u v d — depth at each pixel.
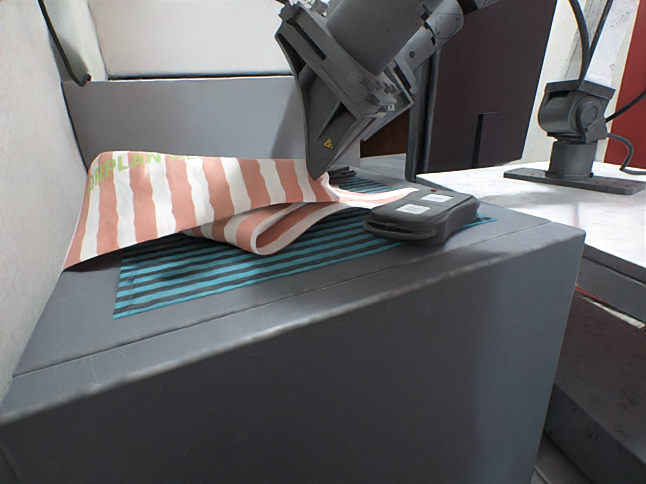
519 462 0.370
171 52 0.530
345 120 0.295
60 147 0.396
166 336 0.185
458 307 0.247
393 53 0.268
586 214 0.458
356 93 0.256
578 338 0.634
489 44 0.790
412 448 0.275
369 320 0.213
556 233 0.288
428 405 0.267
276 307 0.206
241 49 0.571
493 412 0.314
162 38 0.520
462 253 0.262
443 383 0.267
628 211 0.460
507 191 0.581
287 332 0.189
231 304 0.212
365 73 0.258
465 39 0.747
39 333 0.194
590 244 0.373
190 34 0.534
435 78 0.744
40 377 0.161
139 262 0.275
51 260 0.287
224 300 0.216
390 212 0.290
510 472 0.368
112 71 0.506
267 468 0.213
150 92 0.508
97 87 0.480
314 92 0.299
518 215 0.334
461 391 0.281
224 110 0.559
